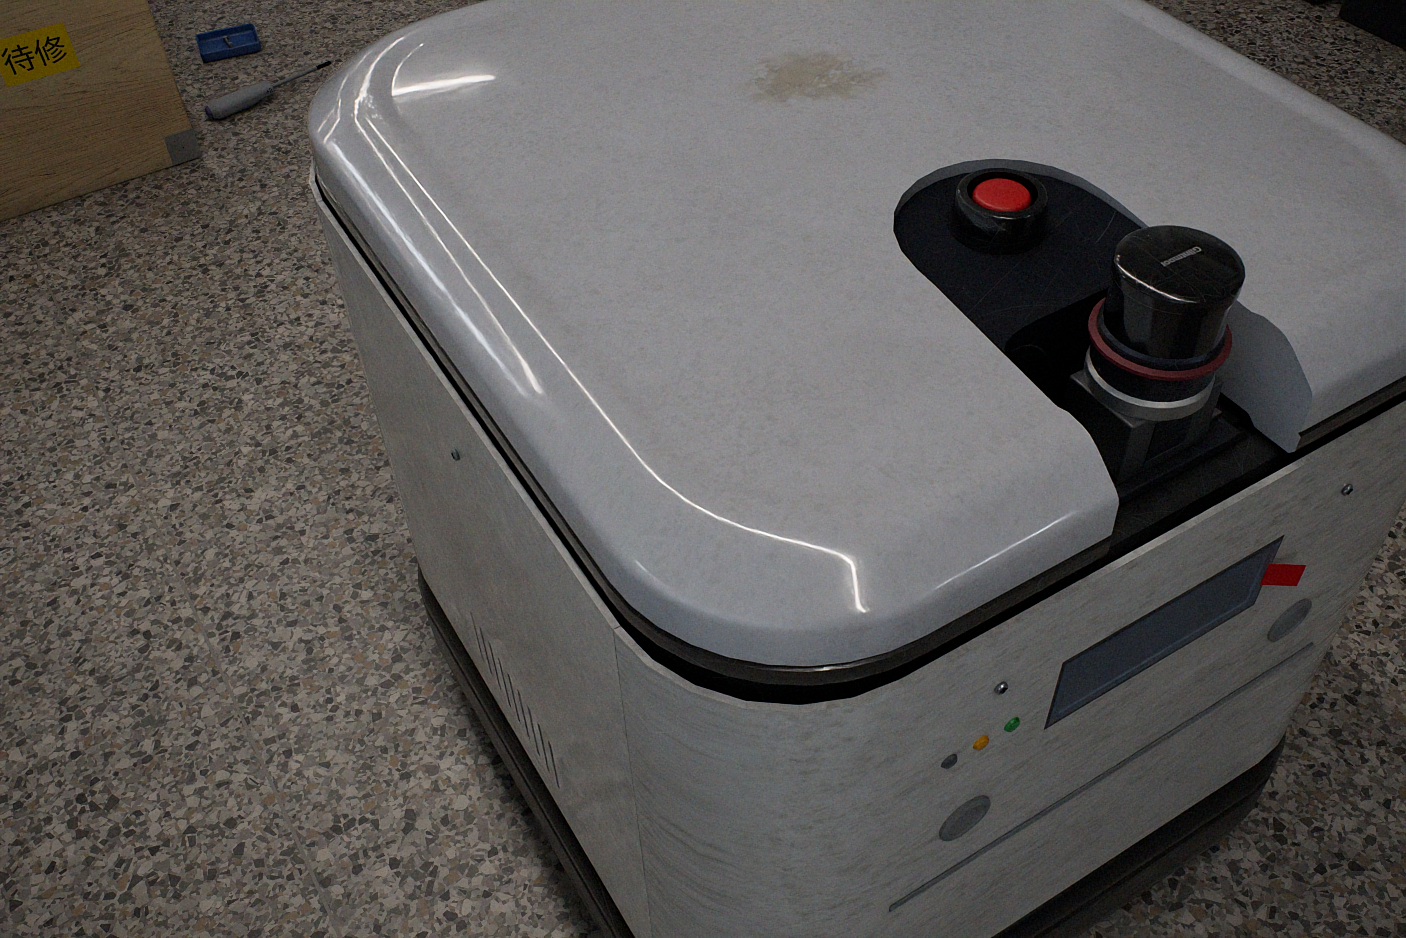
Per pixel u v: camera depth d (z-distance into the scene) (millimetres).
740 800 631
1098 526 596
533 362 641
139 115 1766
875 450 587
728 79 790
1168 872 1019
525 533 689
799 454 586
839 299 648
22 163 1721
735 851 669
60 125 1718
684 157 737
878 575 551
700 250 681
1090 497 587
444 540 939
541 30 853
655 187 720
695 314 650
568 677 741
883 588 551
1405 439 720
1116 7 864
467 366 679
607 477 591
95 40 1678
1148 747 811
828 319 639
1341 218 696
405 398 847
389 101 806
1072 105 764
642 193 718
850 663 565
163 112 1781
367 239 776
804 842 654
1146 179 712
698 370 624
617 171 733
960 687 612
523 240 703
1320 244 681
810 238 681
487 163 752
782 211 698
